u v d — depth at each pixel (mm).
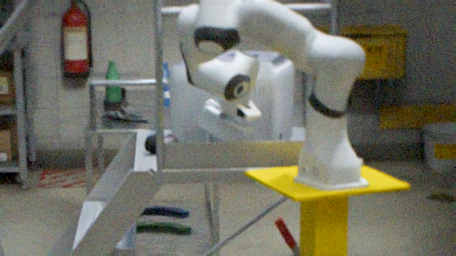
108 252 3829
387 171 8106
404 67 7734
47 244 6653
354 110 8299
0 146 7939
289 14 3293
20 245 6646
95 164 8424
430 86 8249
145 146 3960
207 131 3875
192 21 3371
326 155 3406
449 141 7949
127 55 8216
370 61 7719
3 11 7778
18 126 7738
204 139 4006
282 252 6418
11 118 8344
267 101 3903
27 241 6717
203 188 7779
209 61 3495
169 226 6118
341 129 3437
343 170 3385
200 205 6571
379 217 7030
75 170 8339
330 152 3409
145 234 6057
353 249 6443
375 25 7984
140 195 3777
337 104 3404
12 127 8012
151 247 5841
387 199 7413
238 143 3738
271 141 3735
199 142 3742
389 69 7732
